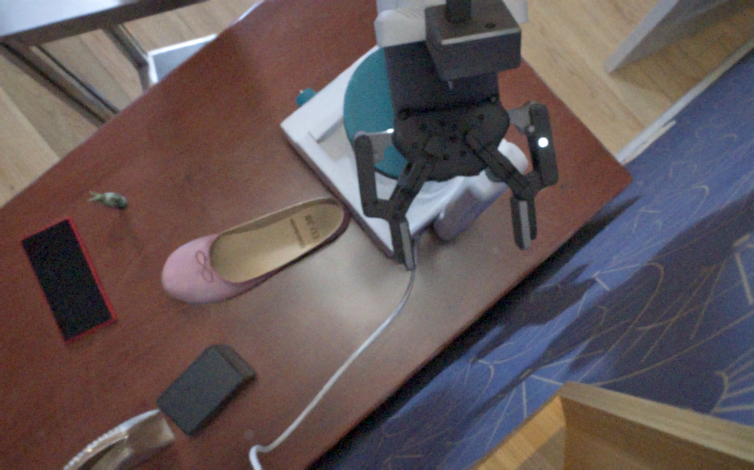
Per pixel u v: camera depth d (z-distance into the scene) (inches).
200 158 36.07
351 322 35.02
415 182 19.34
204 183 35.90
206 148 36.14
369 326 35.00
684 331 14.03
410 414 31.07
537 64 77.24
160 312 35.04
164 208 35.73
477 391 24.36
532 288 37.07
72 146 75.83
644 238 25.73
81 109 48.89
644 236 26.07
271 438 34.27
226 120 36.34
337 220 35.28
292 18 37.07
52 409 34.41
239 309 35.08
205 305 35.10
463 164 19.53
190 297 34.29
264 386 34.60
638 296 19.13
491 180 23.78
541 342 23.44
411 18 16.02
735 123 33.73
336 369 34.72
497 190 24.05
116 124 36.28
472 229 35.65
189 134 36.23
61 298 34.73
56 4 37.23
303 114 33.88
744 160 24.38
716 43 77.64
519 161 24.07
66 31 38.46
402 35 16.10
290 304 35.12
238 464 34.11
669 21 65.59
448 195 32.55
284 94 36.53
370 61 27.25
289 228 35.23
